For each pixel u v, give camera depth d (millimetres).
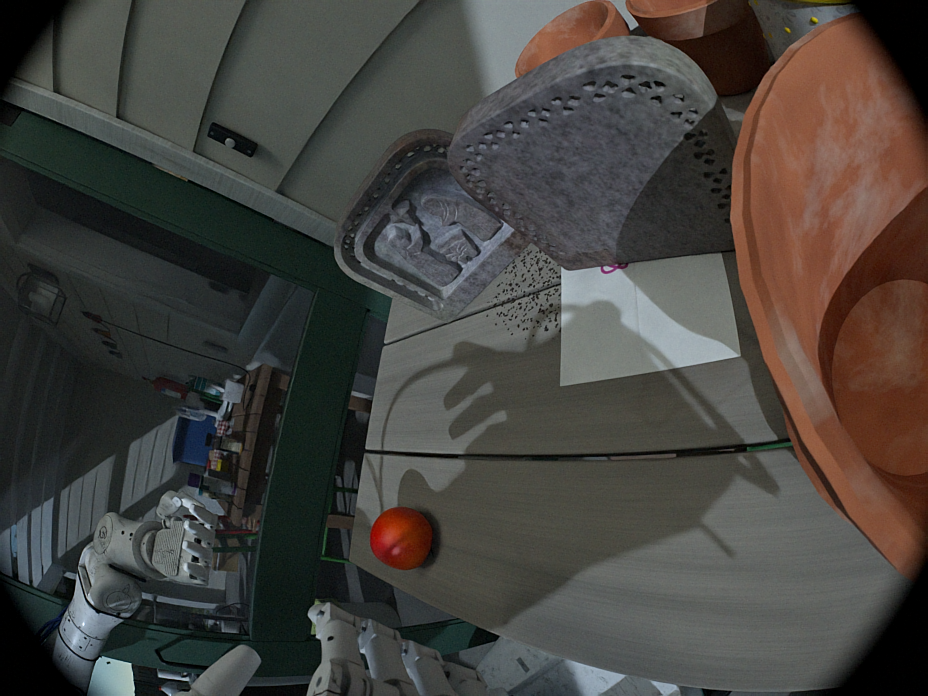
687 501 176
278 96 446
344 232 294
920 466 77
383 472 402
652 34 199
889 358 106
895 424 95
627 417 223
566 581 210
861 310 123
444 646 811
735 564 143
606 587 190
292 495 659
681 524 174
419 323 446
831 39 50
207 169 561
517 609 226
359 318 821
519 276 342
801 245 88
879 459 98
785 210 79
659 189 173
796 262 84
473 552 274
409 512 305
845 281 114
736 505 155
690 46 189
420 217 319
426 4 327
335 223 718
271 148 541
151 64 356
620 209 200
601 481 220
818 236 94
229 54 374
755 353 173
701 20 157
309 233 739
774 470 146
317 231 730
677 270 225
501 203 230
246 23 333
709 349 194
